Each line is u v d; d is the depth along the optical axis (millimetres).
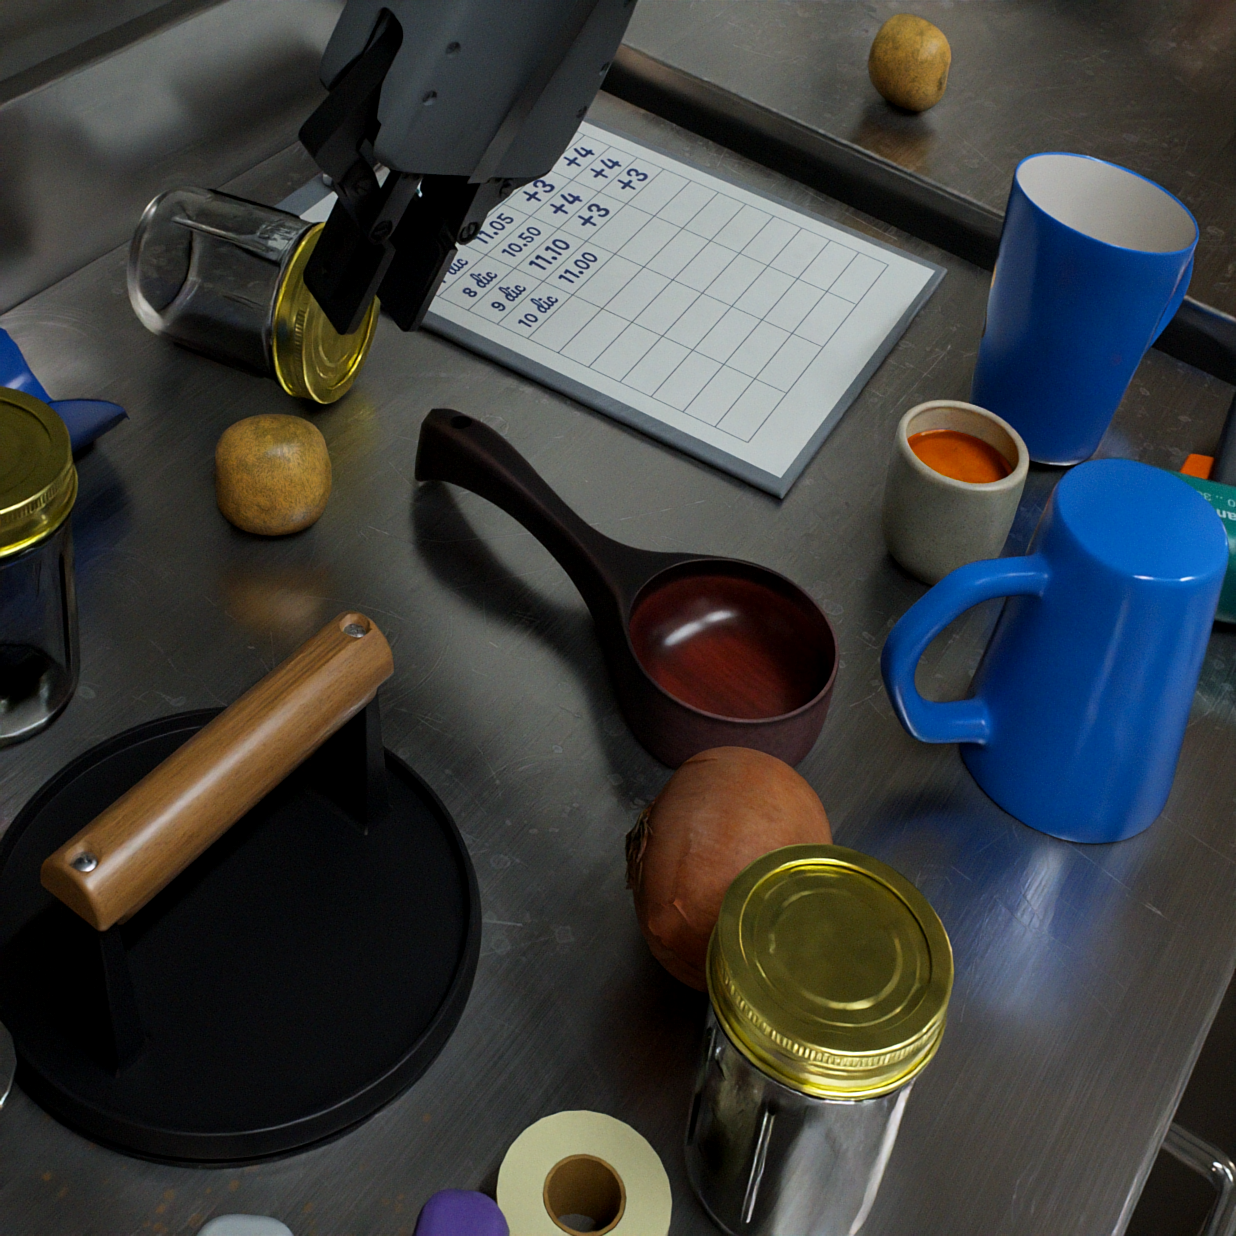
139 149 905
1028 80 1140
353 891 635
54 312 868
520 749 705
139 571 748
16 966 595
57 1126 566
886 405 904
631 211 995
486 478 769
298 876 637
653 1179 549
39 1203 547
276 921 622
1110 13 1231
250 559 762
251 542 770
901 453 778
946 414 809
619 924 651
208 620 733
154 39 885
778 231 1000
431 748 700
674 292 943
